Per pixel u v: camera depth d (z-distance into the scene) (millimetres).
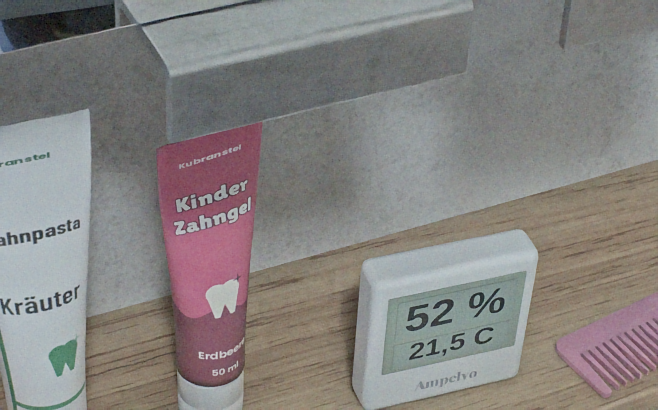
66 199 524
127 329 667
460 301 612
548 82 713
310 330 673
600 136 751
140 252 663
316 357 660
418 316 609
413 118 688
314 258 709
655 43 729
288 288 693
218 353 601
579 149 749
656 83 746
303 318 679
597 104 736
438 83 682
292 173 675
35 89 591
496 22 676
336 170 686
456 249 611
